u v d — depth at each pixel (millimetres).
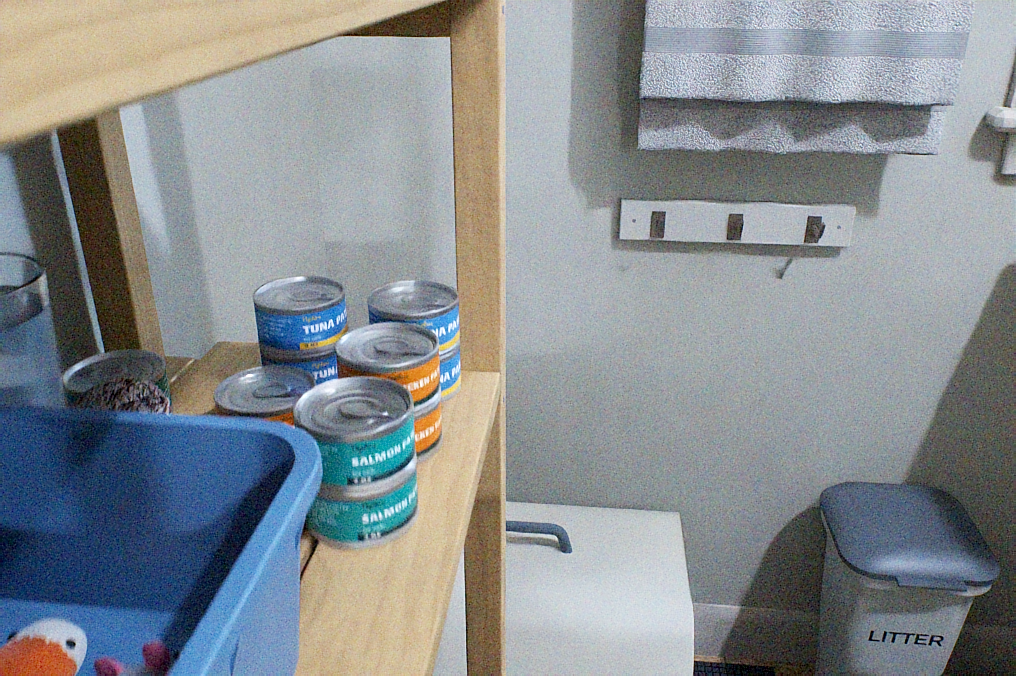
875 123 1090
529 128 1221
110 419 383
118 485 393
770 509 1445
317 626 418
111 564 409
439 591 440
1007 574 1449
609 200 1252
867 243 1239
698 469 1427
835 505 1286
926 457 1373
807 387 1344
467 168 605
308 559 478
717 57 1049
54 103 107
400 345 548
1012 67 1122
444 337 603
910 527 1234
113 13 119
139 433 382
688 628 1076
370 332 567
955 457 1368
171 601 412
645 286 1302
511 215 1277
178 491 391
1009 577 1451
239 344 713
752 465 1413
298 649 388
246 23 164
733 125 1119
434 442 556
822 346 1312
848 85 1040
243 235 1019
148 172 797
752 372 1343
